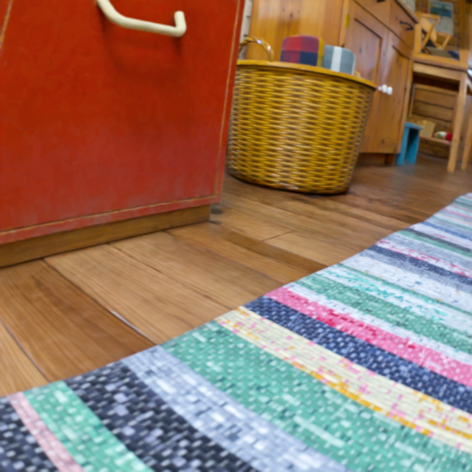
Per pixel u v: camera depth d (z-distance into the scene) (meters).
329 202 0.899
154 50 0.455
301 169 0.912
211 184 0.616
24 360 0.261
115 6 0.388
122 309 0.358
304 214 0.767
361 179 1.314
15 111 0.345
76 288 0.381
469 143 2.689
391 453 0.217
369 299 0.432
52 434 0.197
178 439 0.216
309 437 0.230
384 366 0.311
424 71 2.215
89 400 0.233
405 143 1.981
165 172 0.536
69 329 0.313
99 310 0.350
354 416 0.251
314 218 0.749
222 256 0.515
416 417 0.251
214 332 0.335
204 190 0.608
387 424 0.244
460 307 0.434
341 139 0.904
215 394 0.261
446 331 0.376
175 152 0.539
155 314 0.359
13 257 0.401
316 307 0.401
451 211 1.005
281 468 0.203
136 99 0.461
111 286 0.396
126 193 0.494
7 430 0.188
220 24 0.523
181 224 0.605
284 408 0.255
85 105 0.409
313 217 0.755
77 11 0.355
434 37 2.460
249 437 0.226
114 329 0.325
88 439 0.202
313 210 0.807
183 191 0.573
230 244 0.558
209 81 0.545
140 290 0.398
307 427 0.239
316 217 0.758
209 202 0.625
